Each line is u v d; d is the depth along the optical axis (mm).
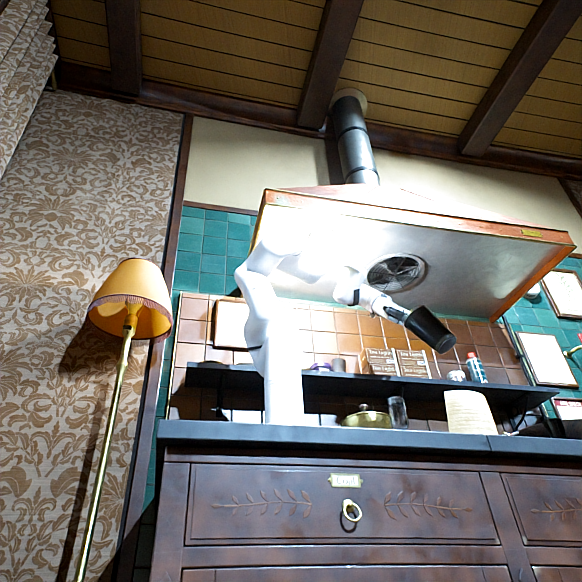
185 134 2354
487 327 2013
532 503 999
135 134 2279
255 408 1543
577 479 1062
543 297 2232
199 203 2082
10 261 1695
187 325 1674
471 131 2664
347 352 1763
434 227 1538
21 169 1970
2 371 1452
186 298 1743
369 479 948
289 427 945
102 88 2386
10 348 1501
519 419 1758
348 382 1555
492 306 1988
